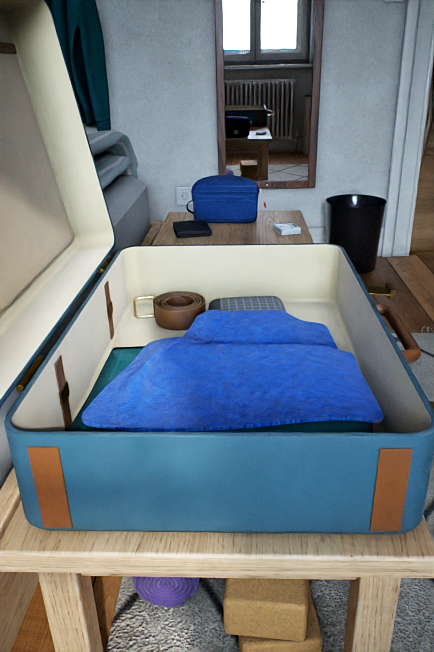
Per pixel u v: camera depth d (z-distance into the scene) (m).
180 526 0.504
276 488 0.482
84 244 0.954
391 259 2.609
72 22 2.126
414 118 2.391
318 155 2.484
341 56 2.313
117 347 0.770
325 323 0.903
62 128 0.883
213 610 0.937
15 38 0.830
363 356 0.749
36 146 0.835
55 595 0.564
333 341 0.835
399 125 2.394
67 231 0.904
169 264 0.972
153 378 0.682
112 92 2.406
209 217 1.528
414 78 2.323
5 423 0.484
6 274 0.677
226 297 0.994
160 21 2.284
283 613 0.778
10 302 0.692
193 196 1.507
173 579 0.921
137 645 0.884
